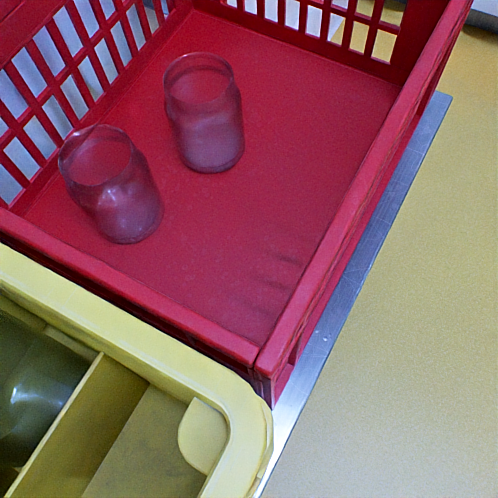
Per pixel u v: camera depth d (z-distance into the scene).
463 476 0.856
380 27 0.448
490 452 0.870
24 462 0.359
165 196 0.448
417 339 0.958
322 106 0.484
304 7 0.471
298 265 0.415
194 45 0.525
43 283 0.138
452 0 0.318
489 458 0.866
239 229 0.432
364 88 0.492
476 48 1.262
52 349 0.393
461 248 1.034
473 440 0.879
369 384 0.926
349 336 0.965
